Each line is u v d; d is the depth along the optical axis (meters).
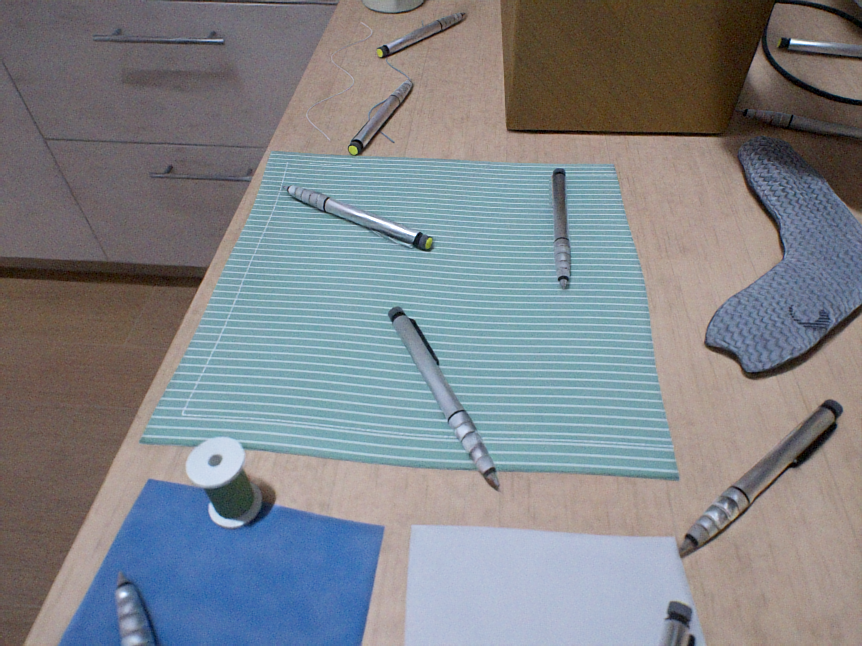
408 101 0.619
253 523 0.324
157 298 1.496
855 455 0.348
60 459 1.202
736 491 0.321
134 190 1.270
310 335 0.409
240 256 0.462
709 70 0.524
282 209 0.500
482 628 0.288
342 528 0.321
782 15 0.752
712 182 0.523
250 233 0.480
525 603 0.296
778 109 0.603
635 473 0.340
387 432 0.359
